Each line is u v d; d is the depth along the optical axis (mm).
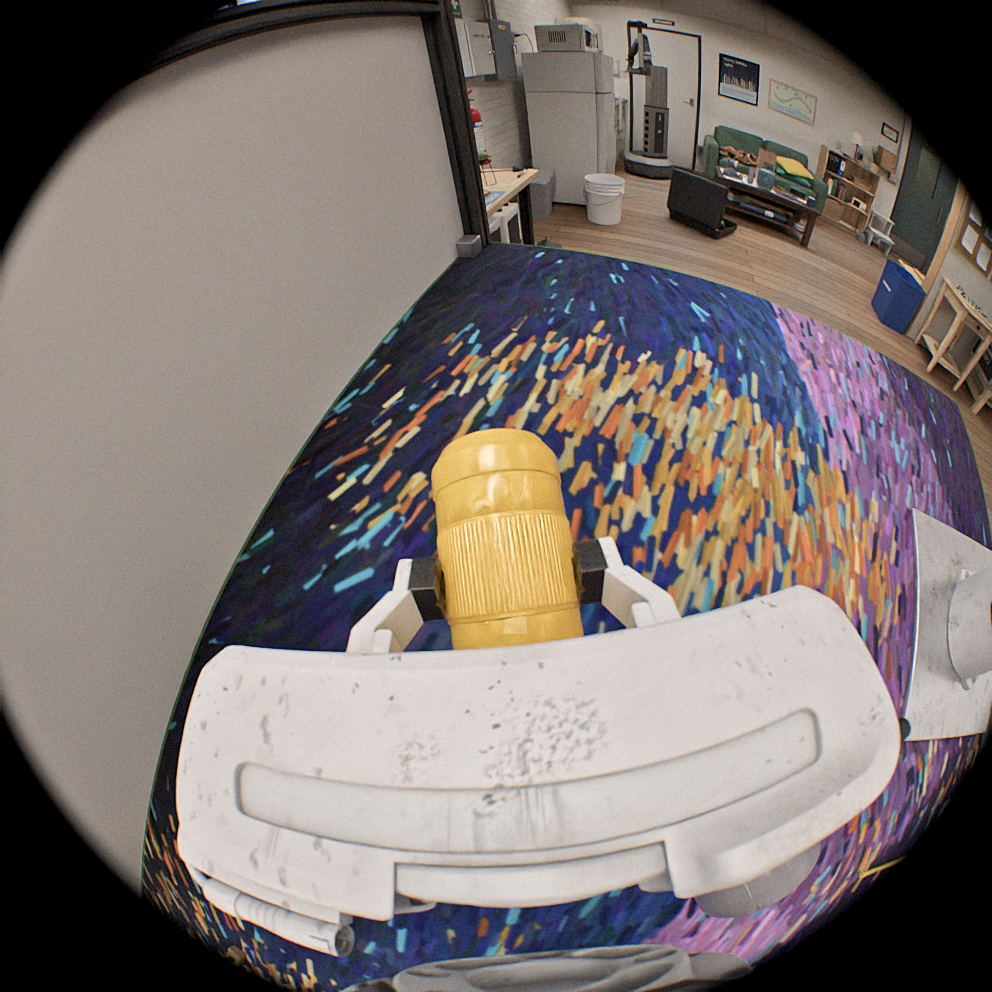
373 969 139
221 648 358
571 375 497
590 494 410
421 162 479
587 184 2237
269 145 248
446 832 57
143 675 274
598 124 1944
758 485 389
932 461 356
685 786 58
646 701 76
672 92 2557
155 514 290
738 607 93
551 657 90
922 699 199
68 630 179
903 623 266
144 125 106
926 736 169
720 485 396
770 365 478
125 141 101
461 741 73
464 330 568
